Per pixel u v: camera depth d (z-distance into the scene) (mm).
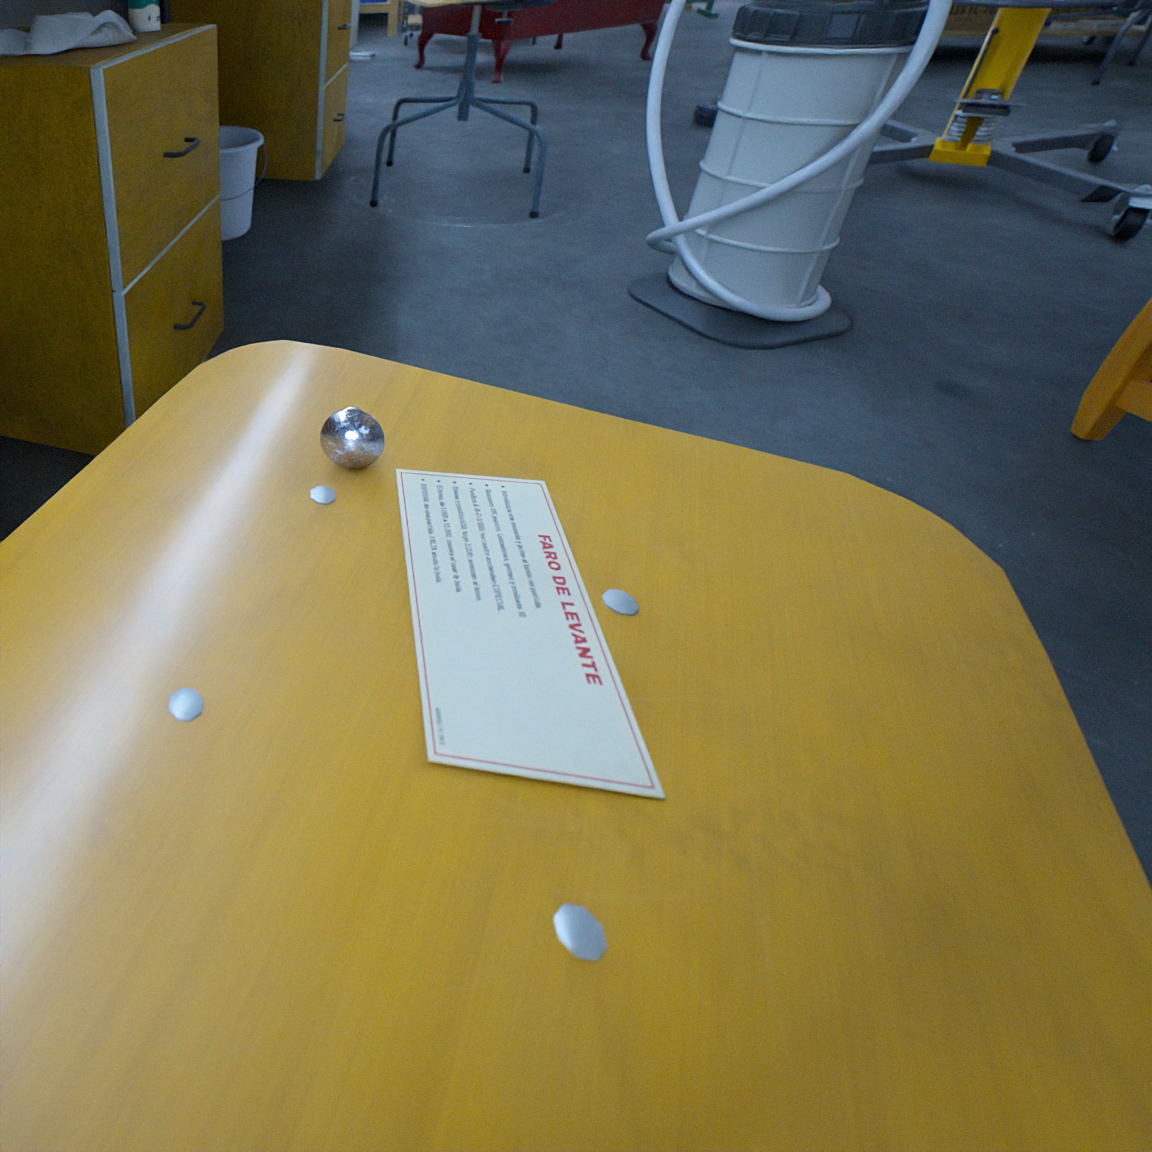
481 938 184
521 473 336
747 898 188
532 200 2088
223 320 1638
